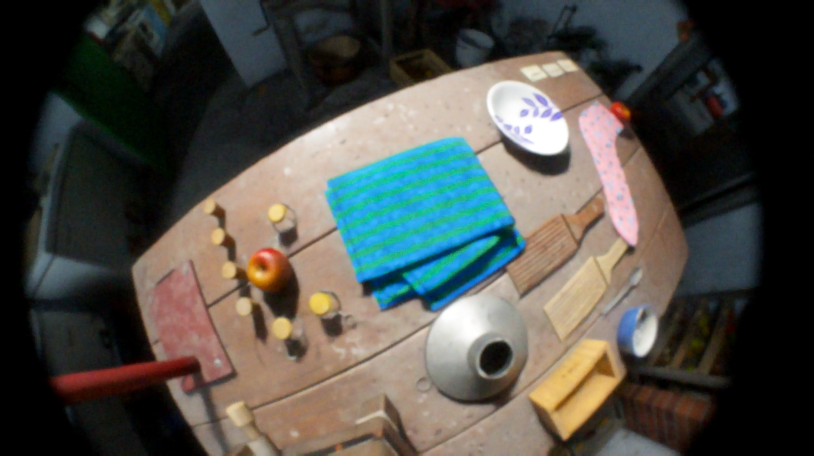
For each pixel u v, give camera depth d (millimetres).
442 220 295
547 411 216
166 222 1210
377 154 349
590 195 339
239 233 321
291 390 272
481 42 1377
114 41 813
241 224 324
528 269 305
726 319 402
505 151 353
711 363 359
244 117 1380
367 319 297
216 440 239
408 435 259
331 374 280
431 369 268
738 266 410
